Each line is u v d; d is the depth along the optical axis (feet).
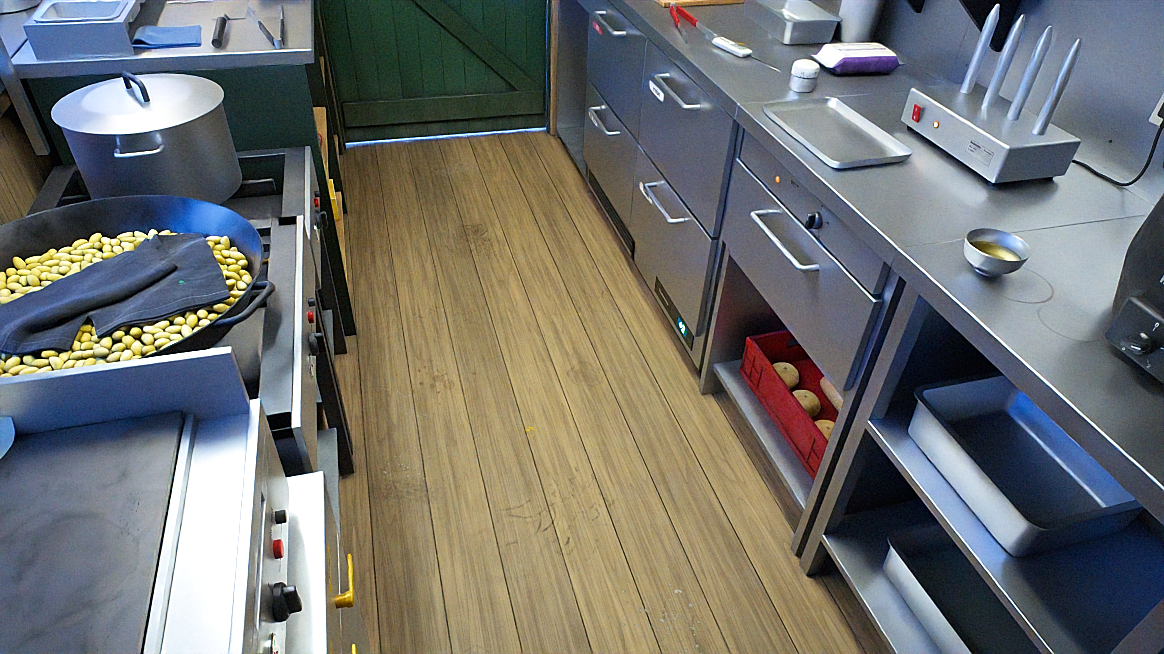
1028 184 4.702
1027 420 4.635
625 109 8.011
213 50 5.824
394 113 11.026
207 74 5.845
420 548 5.789
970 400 4.615
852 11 6.612
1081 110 5.039
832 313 4.753
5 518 2.425
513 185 10.440
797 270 4.827
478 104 11.295
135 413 2.790
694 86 6.256
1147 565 3.916
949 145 4.891
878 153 4.938
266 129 6.227
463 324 7.974
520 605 5.448
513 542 5.867
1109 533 4.030
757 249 5.596
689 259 6.892
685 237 6.910
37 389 2.616
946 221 4.289
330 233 6.972
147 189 4.879
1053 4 5.128
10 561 2.304
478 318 8.065
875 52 6.075
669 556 5.826
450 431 6.760
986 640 4.805
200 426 2.868
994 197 4.546
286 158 6.048
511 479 6.357
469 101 11.228
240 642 2.174
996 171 4.552
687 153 6.593
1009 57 4.738
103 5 5.870
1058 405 3.182
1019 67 5.465
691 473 6.491
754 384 6.738
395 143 11.324
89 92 4.969
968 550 3.961
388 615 5.345
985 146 4.605
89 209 4.293
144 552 2.348
